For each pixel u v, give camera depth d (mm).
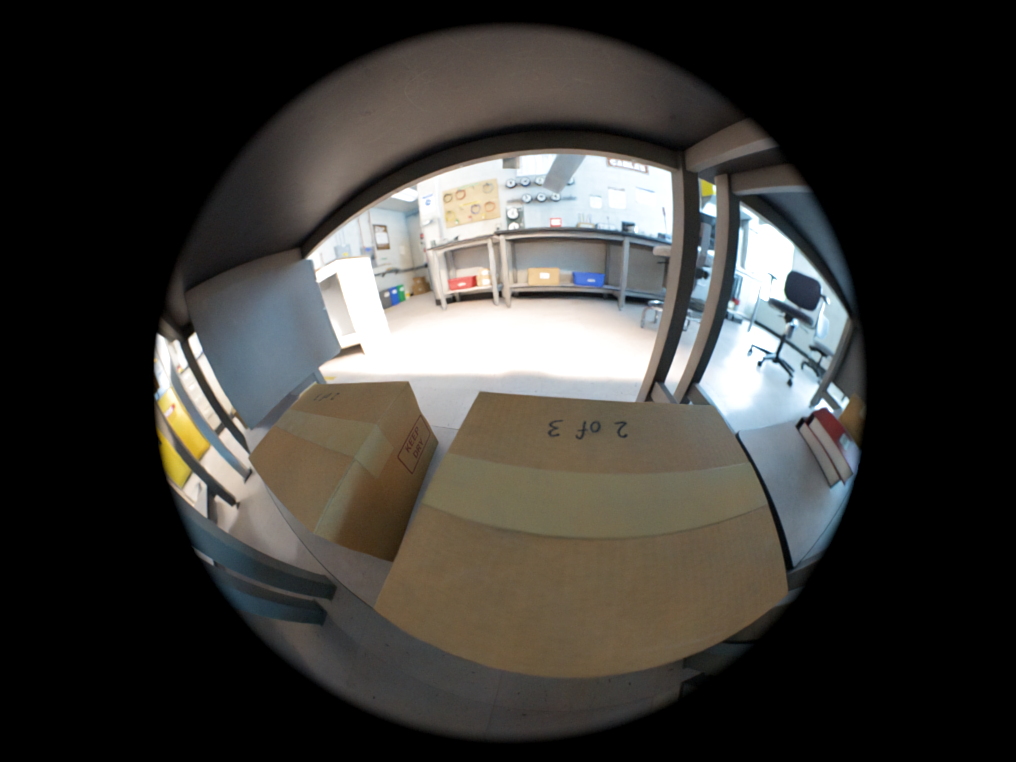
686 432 131
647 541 73
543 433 157
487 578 71
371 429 171
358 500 133
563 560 76
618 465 122
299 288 393
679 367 795
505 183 1582
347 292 1048
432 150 198
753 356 829
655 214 1407
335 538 90
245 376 226
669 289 330
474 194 1694
